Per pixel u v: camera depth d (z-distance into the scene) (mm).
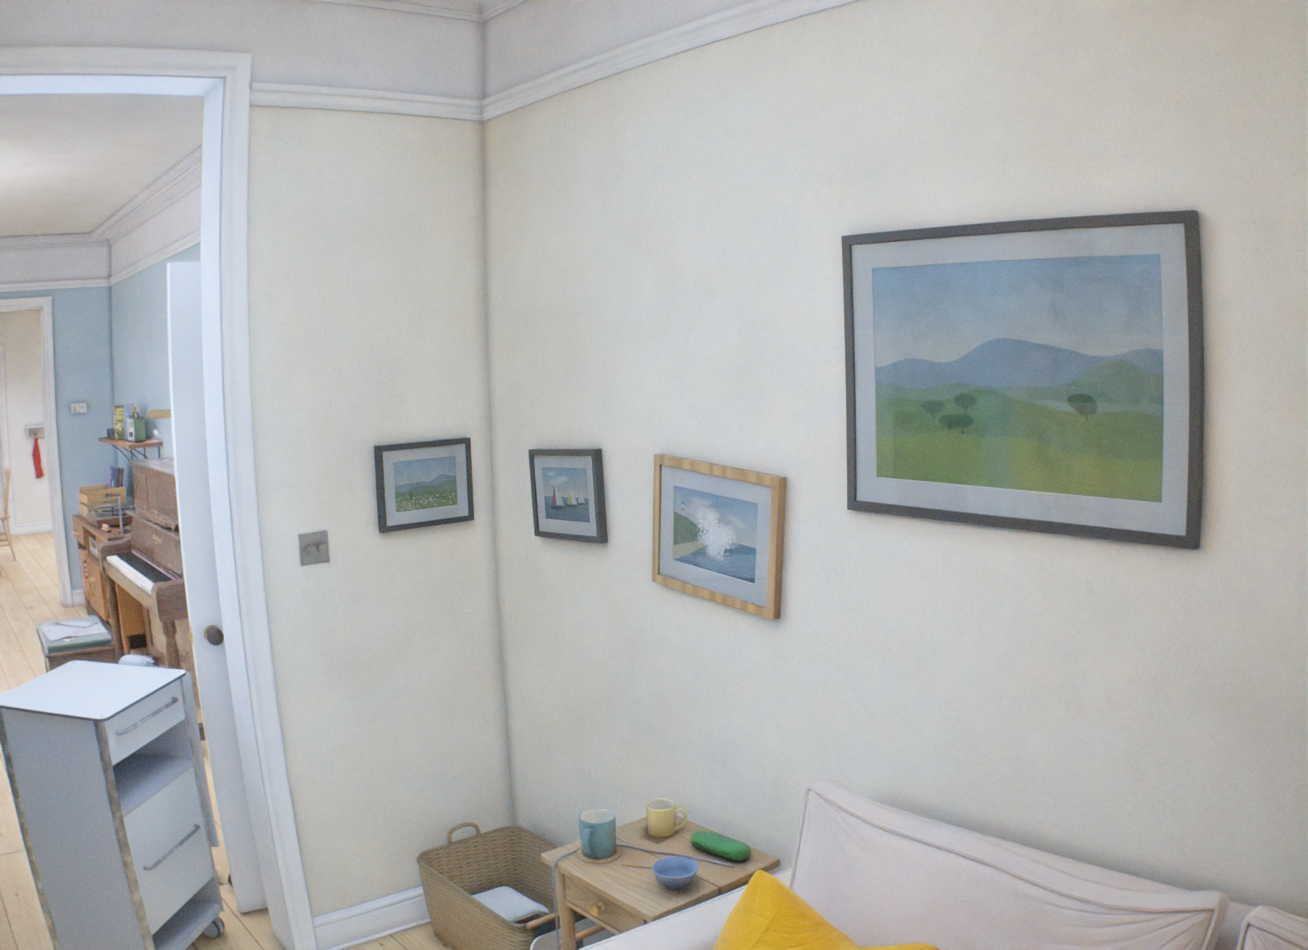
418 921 3000
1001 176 1766
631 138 2511
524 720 3124
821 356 2133
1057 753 1779
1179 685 1587
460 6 2890
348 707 2851
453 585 3058
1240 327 1459
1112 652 1685
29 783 2389
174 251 5638
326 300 2738
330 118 2690
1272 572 1449
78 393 7111
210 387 2642
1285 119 1345
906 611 2026
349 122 2729
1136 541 1617
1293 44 1308
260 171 2575
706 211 2342
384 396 2875
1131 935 1381
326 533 2779
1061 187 1678
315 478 2755
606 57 2516
